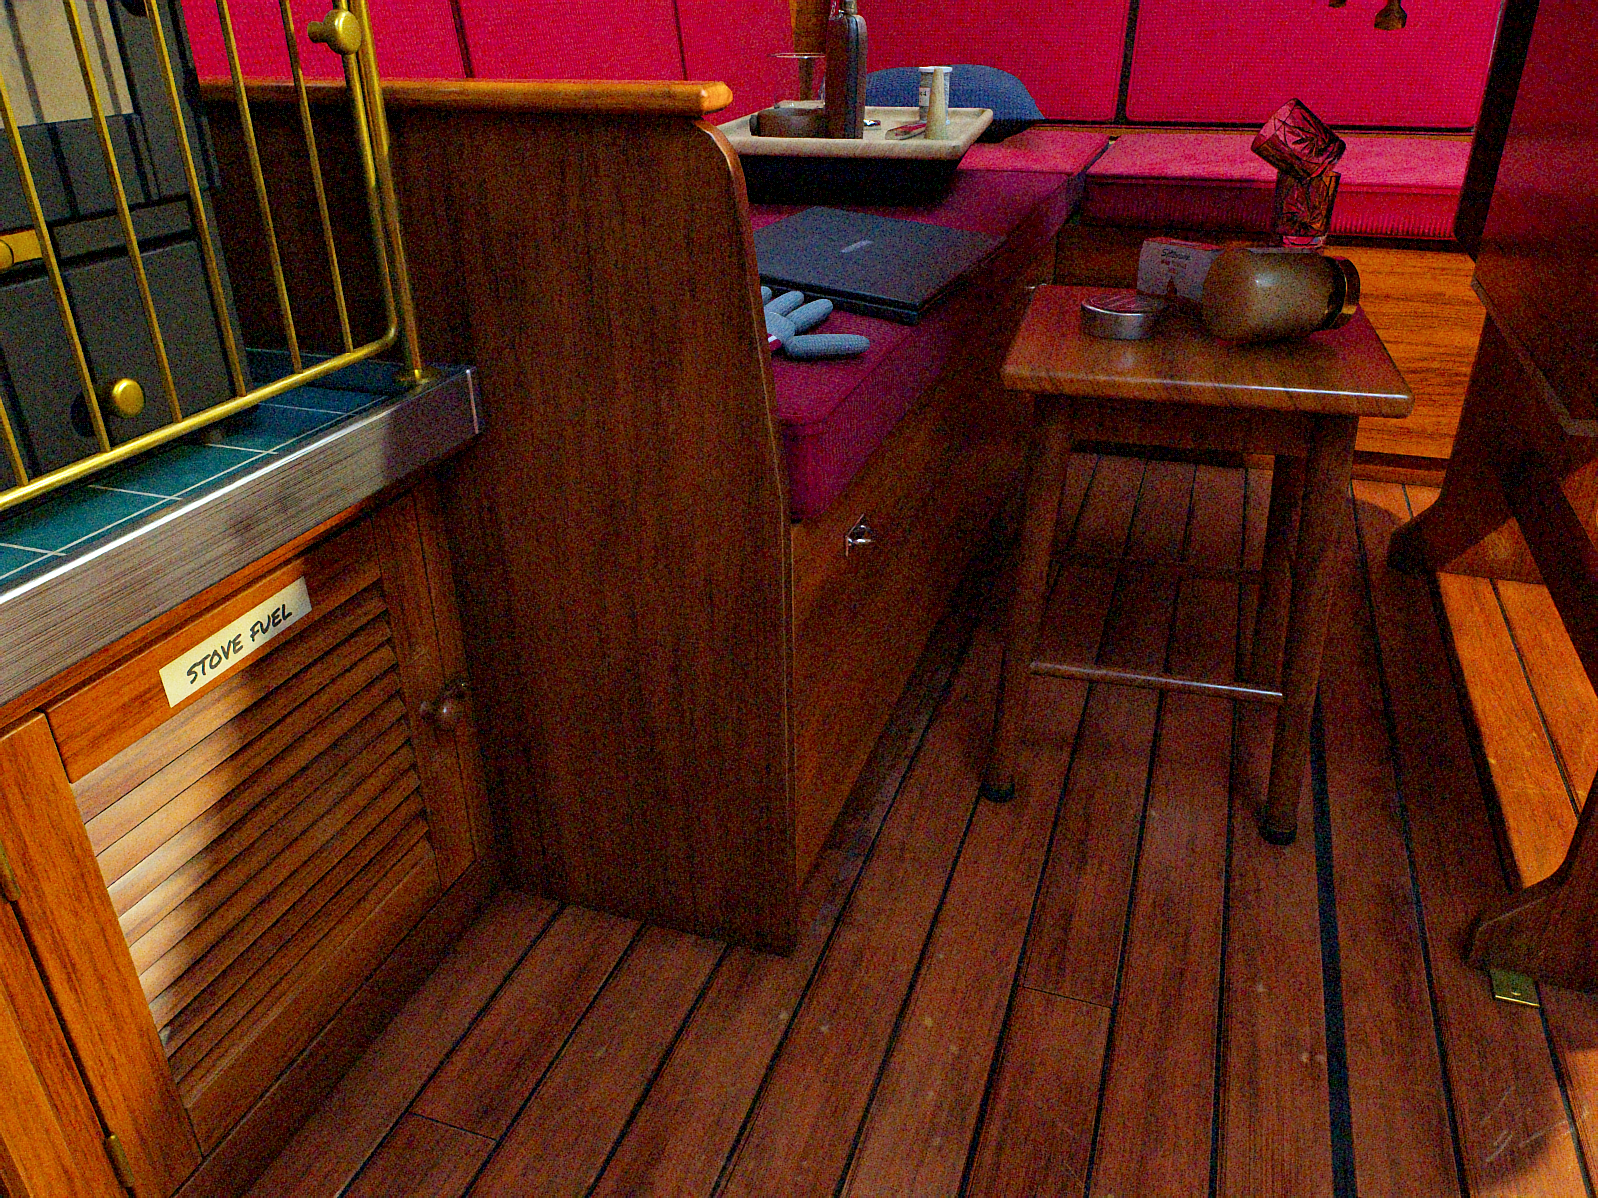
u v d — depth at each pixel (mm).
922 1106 817
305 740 765
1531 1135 790
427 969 925
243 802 717
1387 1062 845
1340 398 866
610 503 808
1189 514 1721
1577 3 1016
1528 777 1143
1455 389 1715
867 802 1122
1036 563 1013
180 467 692
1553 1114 805
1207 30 2106
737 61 2005
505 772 957
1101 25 2166
